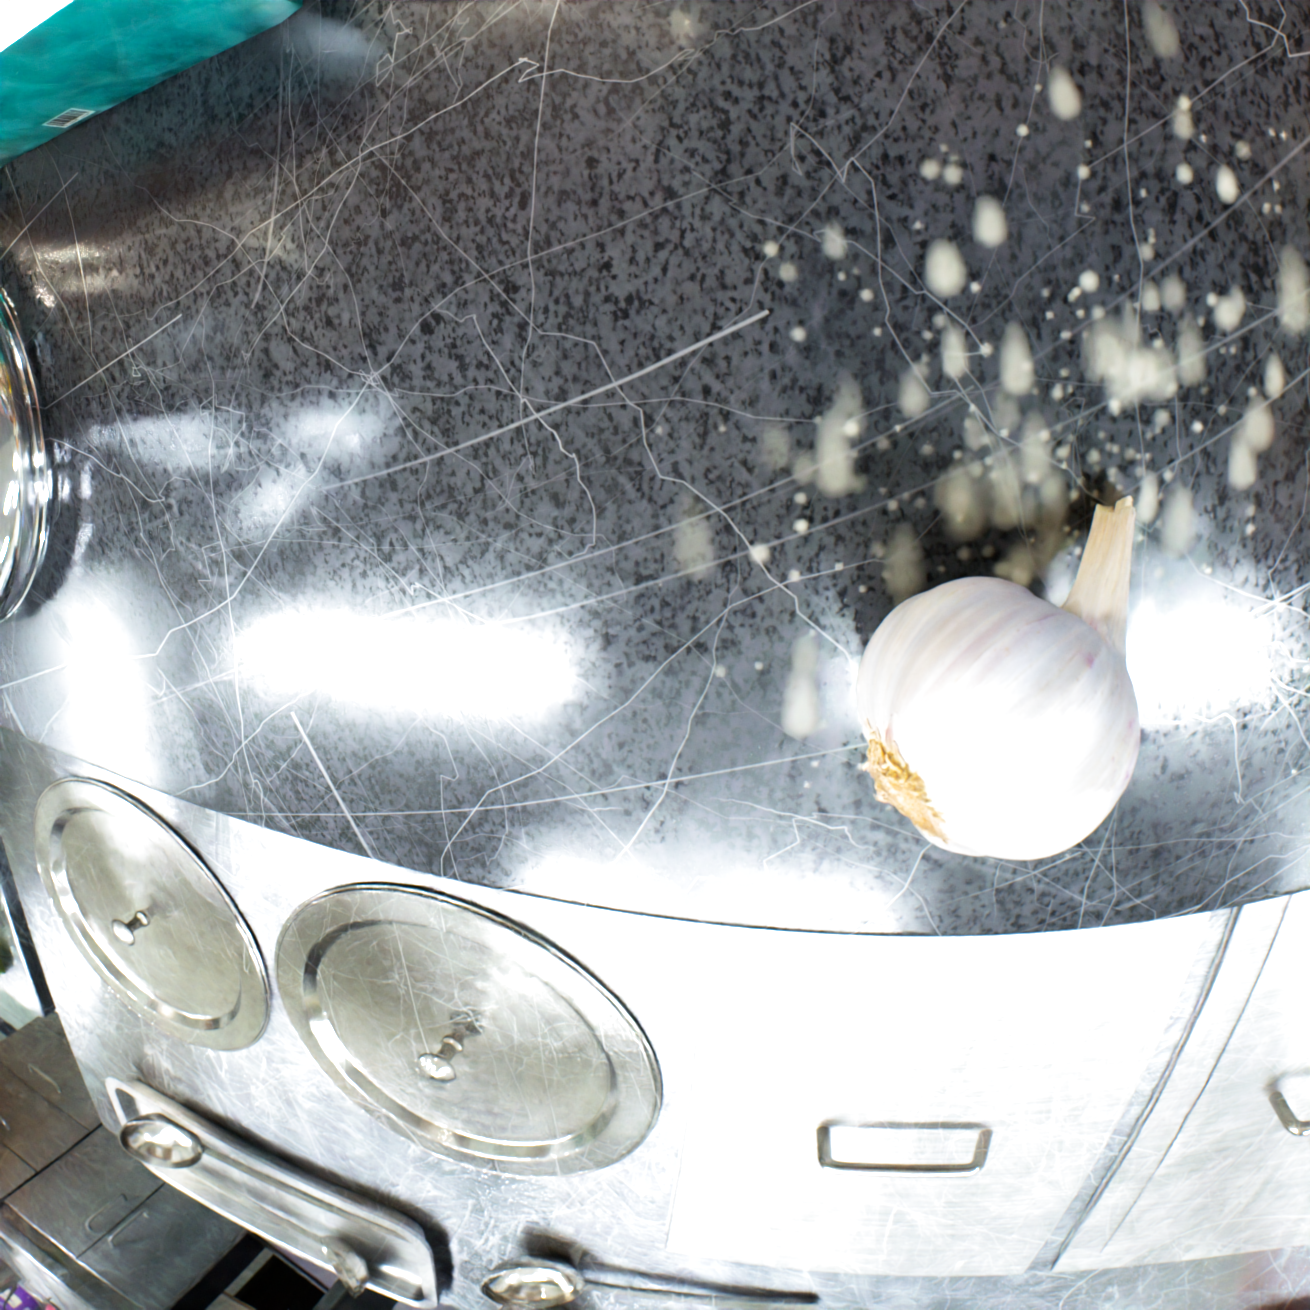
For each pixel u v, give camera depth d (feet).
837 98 0.464
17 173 0.958
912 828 0.424
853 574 0.463
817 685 0.473
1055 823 0.245
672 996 0.955
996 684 0.281
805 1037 0.805
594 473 0.569
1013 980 0.642
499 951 1.111
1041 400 0.394
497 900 1.134
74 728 0.948
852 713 0.458
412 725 0.661
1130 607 0.351
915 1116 0.674
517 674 0.605
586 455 0.573
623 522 0.557
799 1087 0.794
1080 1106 0.512
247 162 0.745
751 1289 0.758
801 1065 0.800
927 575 0.434
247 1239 2.543
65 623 0.940
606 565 0.564
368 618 0.685
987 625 0.302
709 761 0.515
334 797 0.713
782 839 0.479
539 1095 1.083
